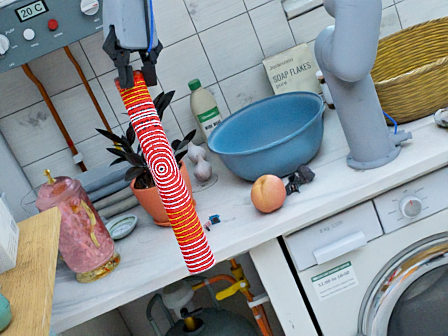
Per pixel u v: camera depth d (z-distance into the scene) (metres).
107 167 1.973
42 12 1.739
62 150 2.099
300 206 1.628
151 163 1.406
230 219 1.697
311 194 1.656
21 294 1.176
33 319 1.093
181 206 1.411
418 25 1.942
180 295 1.950
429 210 1.705
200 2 2.017
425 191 1.685
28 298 1.156
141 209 1.925
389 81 1.694
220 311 2.074
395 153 1.654
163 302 1.973
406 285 1.717
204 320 2.052
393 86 1.706
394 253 1.735
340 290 1.745
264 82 2.128
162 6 2.004
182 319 2.108
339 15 1.463
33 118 2.052
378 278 1.762
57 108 2.054
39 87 1.994
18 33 1.748
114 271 1.689
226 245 1.602
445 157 1.612
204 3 2.020
